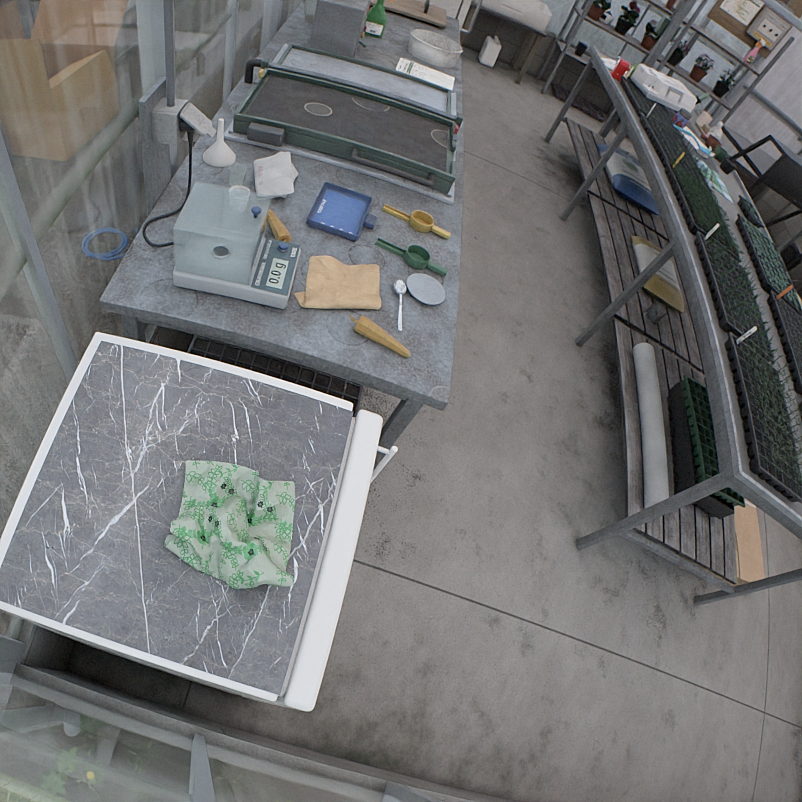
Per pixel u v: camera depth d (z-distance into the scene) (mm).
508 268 2050
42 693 1135
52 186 2082
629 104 1458
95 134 2196
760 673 1633
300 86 1015
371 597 1665
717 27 1971
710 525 1503
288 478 834
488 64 2678
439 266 907
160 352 883
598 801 1516
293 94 1001
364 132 967
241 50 2499
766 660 1648
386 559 1695
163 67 722
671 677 1624
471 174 2230
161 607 782
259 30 2609
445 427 1819
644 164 1372
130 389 863
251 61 1011
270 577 731
